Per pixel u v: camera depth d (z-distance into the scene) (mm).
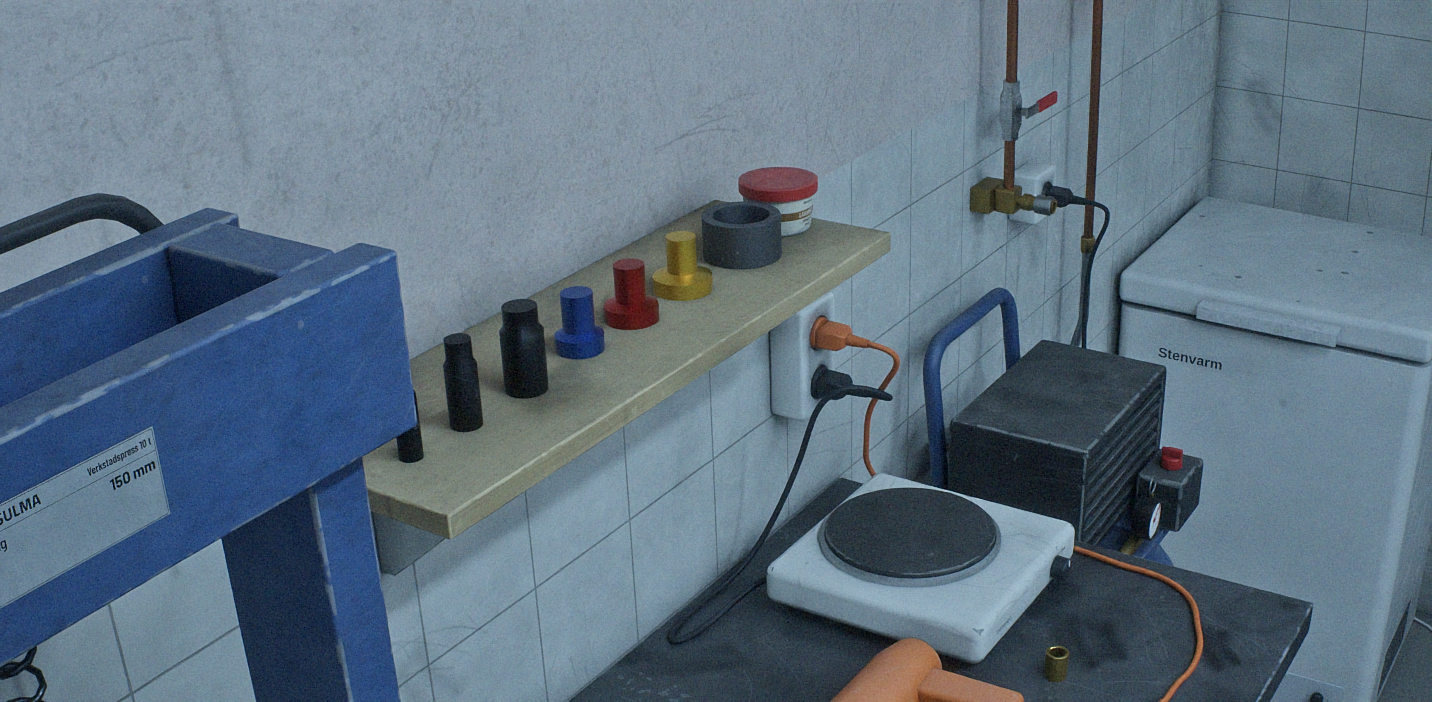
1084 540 2045
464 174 1333
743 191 1541
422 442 1185
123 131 1035
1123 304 2781
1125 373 2161
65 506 666
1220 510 2805
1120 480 2112
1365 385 2569
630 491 1637
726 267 1479
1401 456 2576
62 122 991
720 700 1609
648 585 1702
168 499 716
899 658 1550
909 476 2204
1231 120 3091
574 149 1449
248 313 743
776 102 1720
